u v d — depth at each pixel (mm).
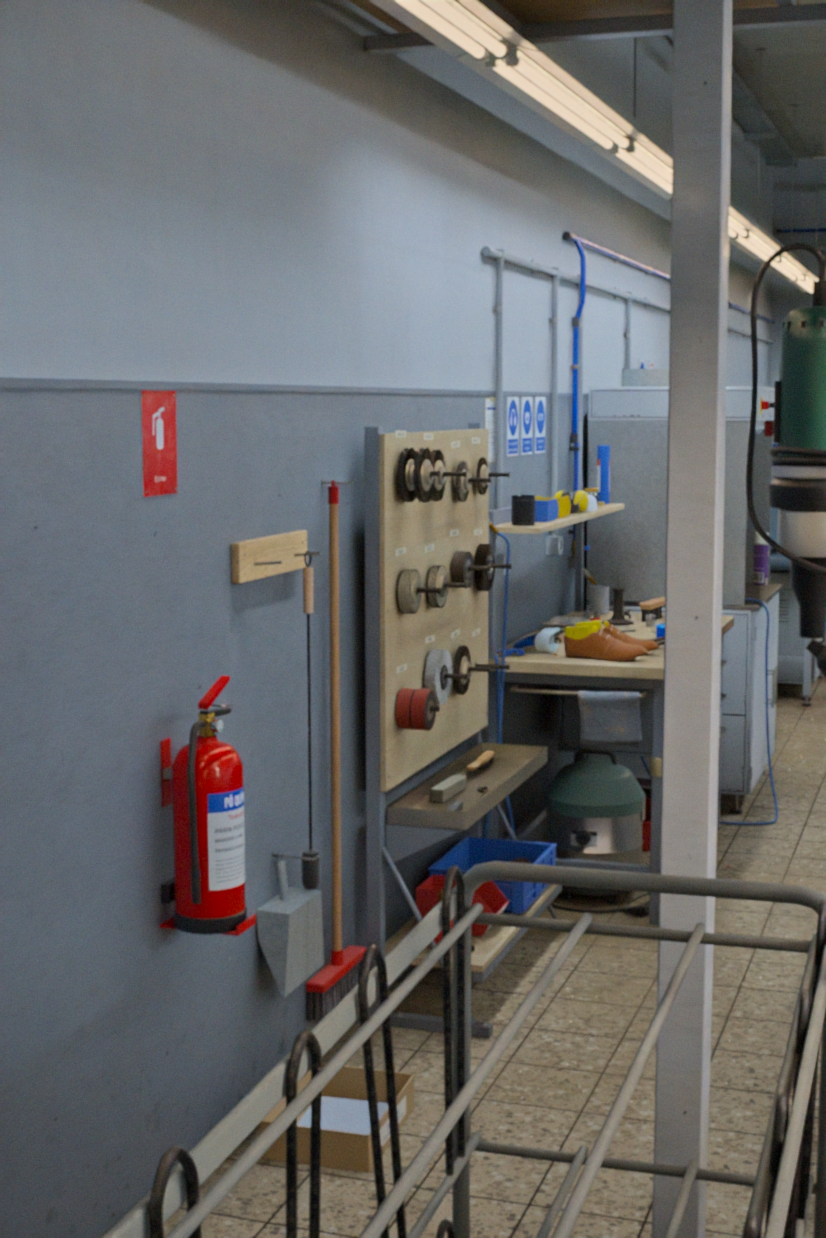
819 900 1780
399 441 4491
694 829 2015
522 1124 3947
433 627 4842
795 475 1585
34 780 2968
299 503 4096
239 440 3746
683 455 1965
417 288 4893
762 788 7420
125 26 3168
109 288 3155
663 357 8801
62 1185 3110
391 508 4450
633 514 6910
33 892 2978
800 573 1615
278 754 4031
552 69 4404
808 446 1580
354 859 4568
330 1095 4093
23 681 2921
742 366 11826
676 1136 2069
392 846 4557
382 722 4479
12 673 2886
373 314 4545
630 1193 3593
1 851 2872
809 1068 1365
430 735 4855
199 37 3470
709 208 1921
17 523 2882
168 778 3434
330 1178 3669
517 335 5979
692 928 2030
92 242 3087
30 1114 2992
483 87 5458
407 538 4587
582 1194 1199
